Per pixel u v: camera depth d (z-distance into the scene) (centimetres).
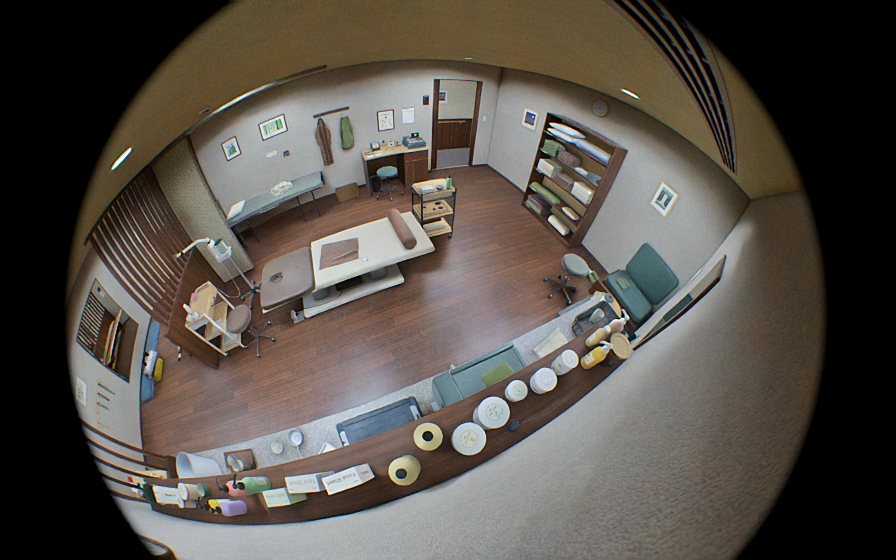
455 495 45.0
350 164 350.7
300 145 273.2
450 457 72.8
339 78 207.3
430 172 439.7
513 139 363.7
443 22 36.0
